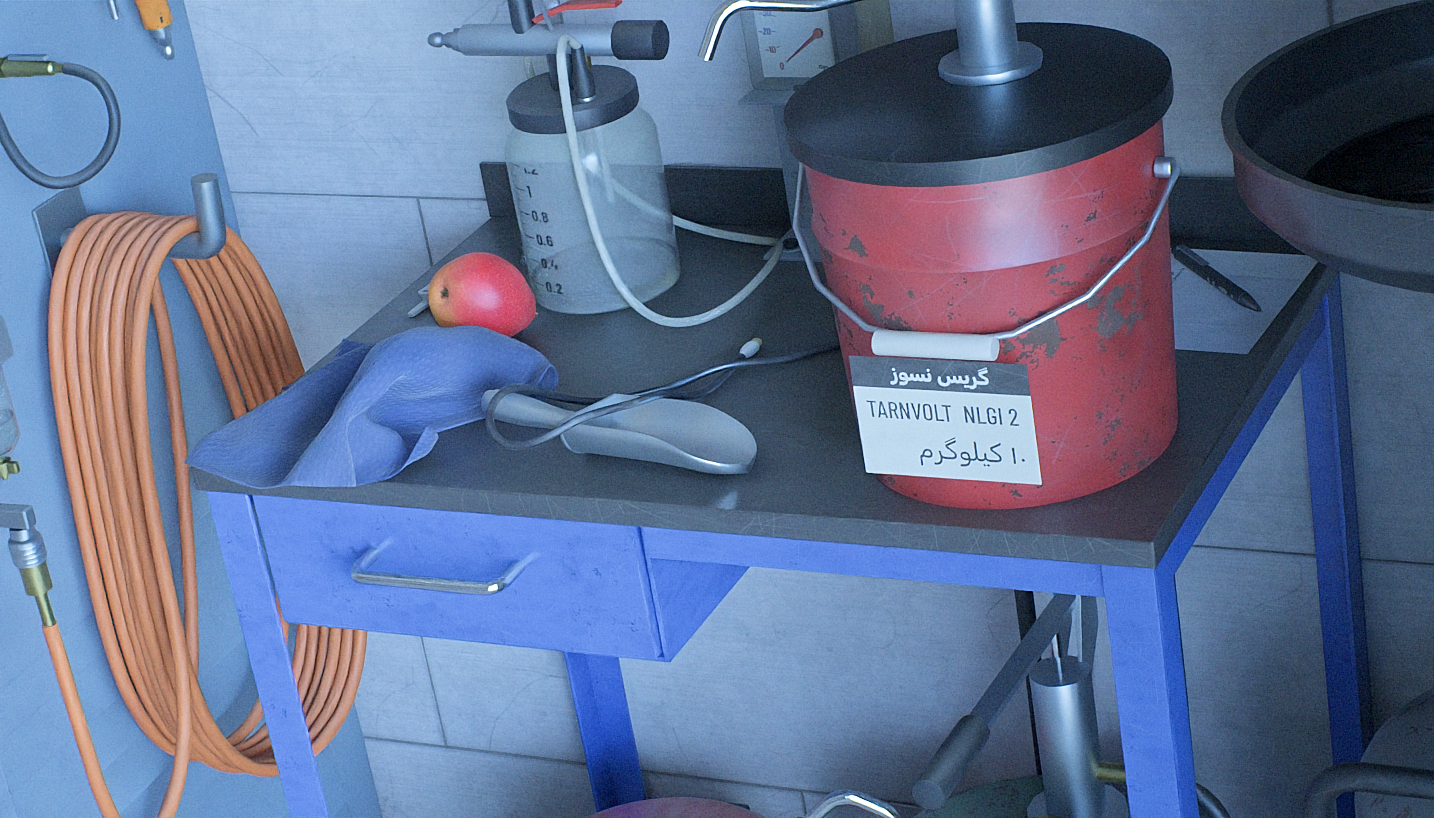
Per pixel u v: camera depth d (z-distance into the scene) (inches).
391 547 85.02
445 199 102.08
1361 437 91.26
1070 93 74.19
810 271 76.93
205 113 103.64
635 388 86.62
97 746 100.52
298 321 107.31
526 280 95.31
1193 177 89.19
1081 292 73.85
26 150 95.30
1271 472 93.15
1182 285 87.03
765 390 85.12
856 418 79.27
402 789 115.95
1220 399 80.13
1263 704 97.19
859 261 74.70
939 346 74.02
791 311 89.84
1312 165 75.70
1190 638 97.23
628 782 109.90
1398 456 91.01
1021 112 73.53
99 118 98.49
